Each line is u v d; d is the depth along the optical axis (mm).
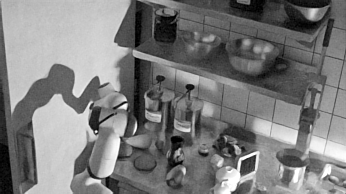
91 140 3210
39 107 2704
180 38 3219
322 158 3099
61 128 2915
